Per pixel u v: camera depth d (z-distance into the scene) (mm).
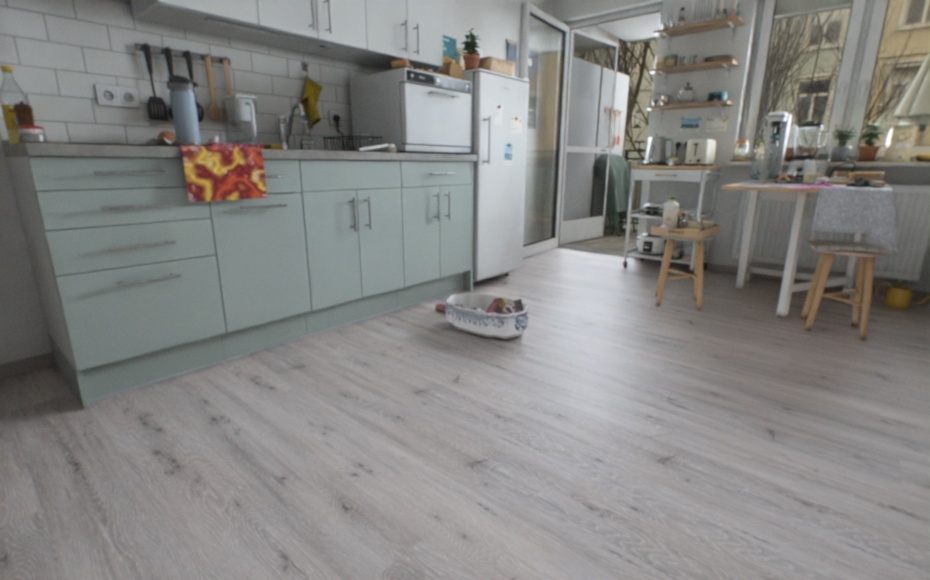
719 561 1016
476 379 1867
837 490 1241
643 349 2180
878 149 2950
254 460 1351
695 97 3669
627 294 3101
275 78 2474
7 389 1763
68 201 1485
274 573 980
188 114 1725
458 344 2227
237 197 1836
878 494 1227
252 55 2366
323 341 2254
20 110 1566
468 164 2919
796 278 3121
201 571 984
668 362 2038
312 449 1405
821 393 1769
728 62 3315
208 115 2258
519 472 1306
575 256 4369
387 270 2556
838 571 993
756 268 3265
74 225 1507
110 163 1551
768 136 3091
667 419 1582
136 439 1450
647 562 1013
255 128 2145
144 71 2037
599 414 1611
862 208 2160
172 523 1114
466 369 1957
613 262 4111
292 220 2080
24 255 1848
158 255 1703
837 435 1494
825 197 2237
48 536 1073
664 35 3651
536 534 1087
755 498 1209
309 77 2616
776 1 3329
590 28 5344
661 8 3777
